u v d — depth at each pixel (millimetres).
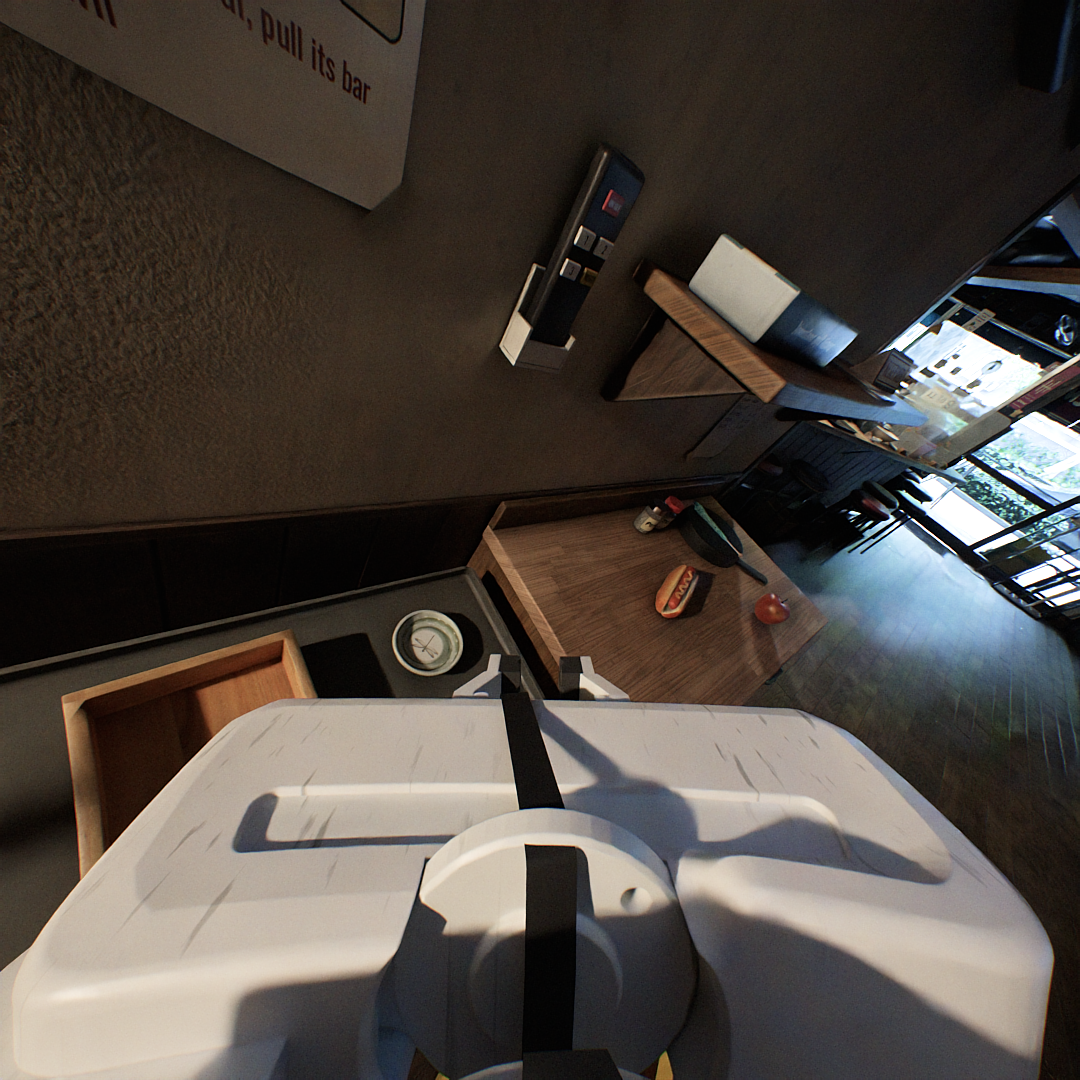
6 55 211
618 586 772
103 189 242
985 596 5297
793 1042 84
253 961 80
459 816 106
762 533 3496
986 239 875
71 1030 79
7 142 224
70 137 228
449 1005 93
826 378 529
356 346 361
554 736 130
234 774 116
